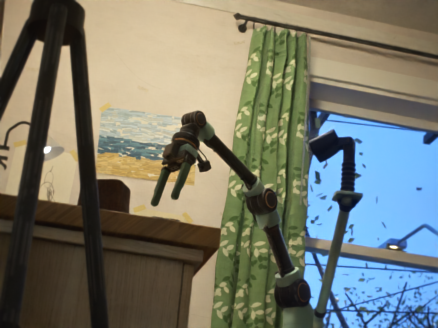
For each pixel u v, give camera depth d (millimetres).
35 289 1645
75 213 1682
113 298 1672
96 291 1384
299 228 3544
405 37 4019
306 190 3606
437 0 3848
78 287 1664
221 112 3735
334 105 4025
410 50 3918
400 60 4004
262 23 3808
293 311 2599
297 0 3941
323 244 3769
